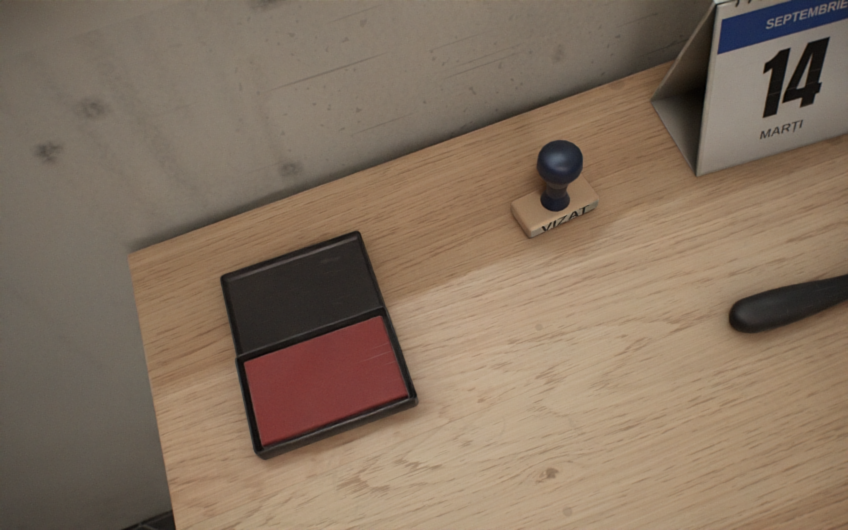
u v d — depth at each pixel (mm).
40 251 545
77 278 586
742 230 510
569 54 578
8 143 455
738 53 470
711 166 532
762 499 419
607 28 569
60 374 693
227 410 479
